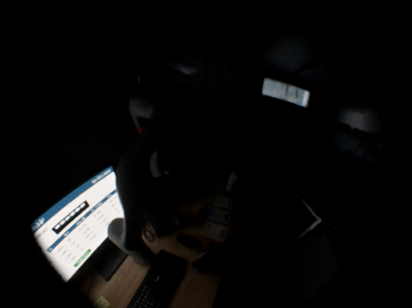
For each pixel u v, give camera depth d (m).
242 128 4.793
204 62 1.403
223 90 3.024
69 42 0.075
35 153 0.166
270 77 3.529
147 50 0.298
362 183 1.336
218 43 1.690
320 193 1.868
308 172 2.695
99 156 0.482
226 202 0.816
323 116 3.262
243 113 4.517
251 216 1.494
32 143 0.150
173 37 0.680
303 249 0.467
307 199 0.812
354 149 1.828
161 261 0.401
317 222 0.602
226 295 0.608
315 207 0.715
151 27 0.254
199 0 0.665
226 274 0.806
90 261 0.280
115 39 0.255
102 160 0.504
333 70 1.421
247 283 0.471
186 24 0.727
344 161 1.946
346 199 1.582
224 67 2.602
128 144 0.672
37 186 0.172
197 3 0.671
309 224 1.249
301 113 3.637
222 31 1.656
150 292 0.260
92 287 0.181
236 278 0.512
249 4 0.746
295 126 3.943
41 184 0.191
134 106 0.266
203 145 1.075
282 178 2.377
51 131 0.222
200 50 1.175
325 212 0.646
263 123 4.222
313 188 2.048
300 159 3.467
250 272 0.543
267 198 1.820
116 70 0.421
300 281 0.329
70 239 0.191
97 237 0.310
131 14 0.195
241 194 1.898
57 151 0.260
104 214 0.357
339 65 1.097
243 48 2.315
